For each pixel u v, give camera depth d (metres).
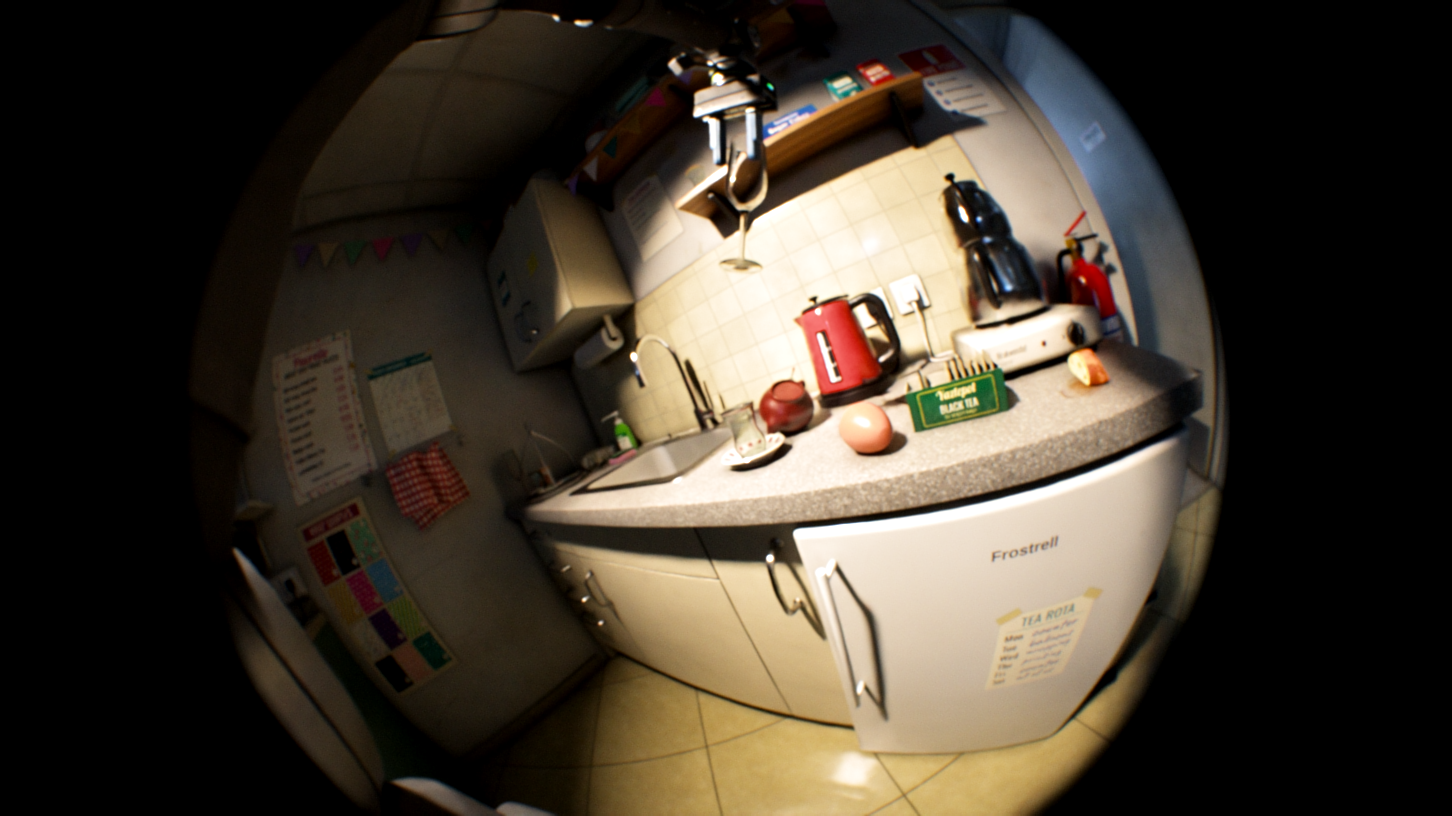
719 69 0.242
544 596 1.120
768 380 0.946
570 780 0.522
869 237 0.645
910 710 0.321
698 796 0.451
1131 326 0.235
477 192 1.081
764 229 0.788
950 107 0.353
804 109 0.488
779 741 0.594
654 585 0.661
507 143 0.890
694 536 0.516
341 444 0.621
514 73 0.530
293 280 0.399
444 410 0.996
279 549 0.287
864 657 0.346
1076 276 0.288
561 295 0.923
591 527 0.734
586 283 0.978
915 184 0.520
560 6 0.076
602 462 1.300
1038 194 0.324
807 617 0.435
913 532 0.266
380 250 0.762
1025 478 0.184
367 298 0.739
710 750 0.626
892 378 0.651
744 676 0.614
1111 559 0.111
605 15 0.100
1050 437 0.162
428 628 0.695
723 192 0.733
